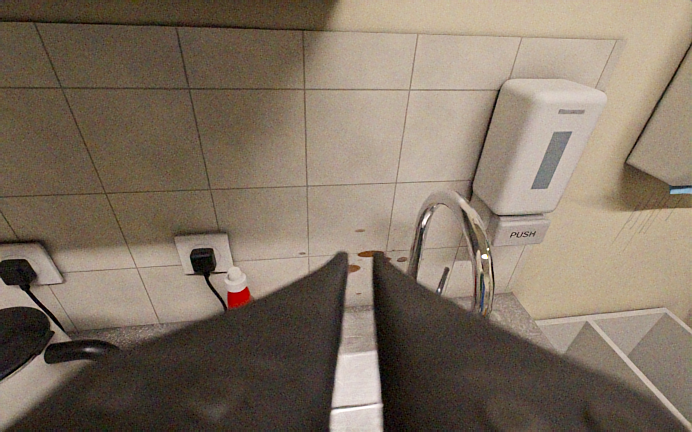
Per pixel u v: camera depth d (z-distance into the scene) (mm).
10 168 456
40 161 457
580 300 845
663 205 694
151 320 657
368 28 430
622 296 862
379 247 636
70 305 606
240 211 547
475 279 360
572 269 770
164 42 400
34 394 376
